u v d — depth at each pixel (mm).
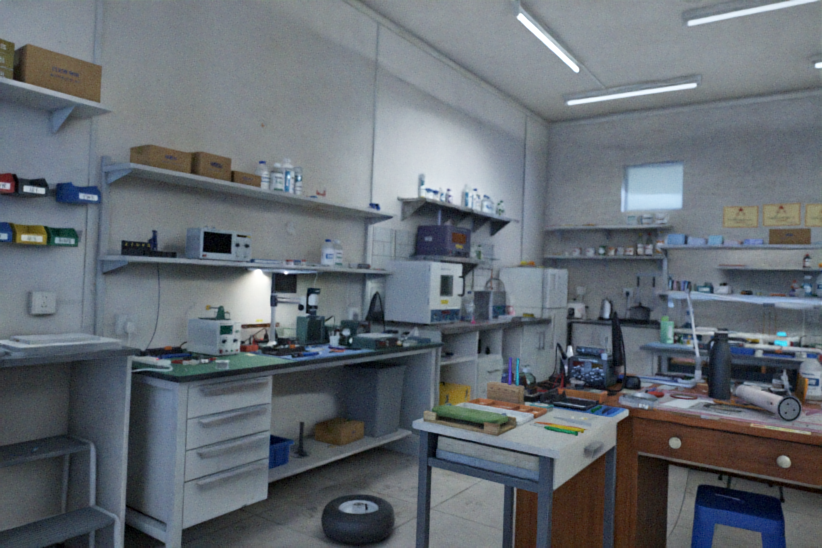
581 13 3993
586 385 2348
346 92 3840
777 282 5381
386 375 3593
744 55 4598
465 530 2710
